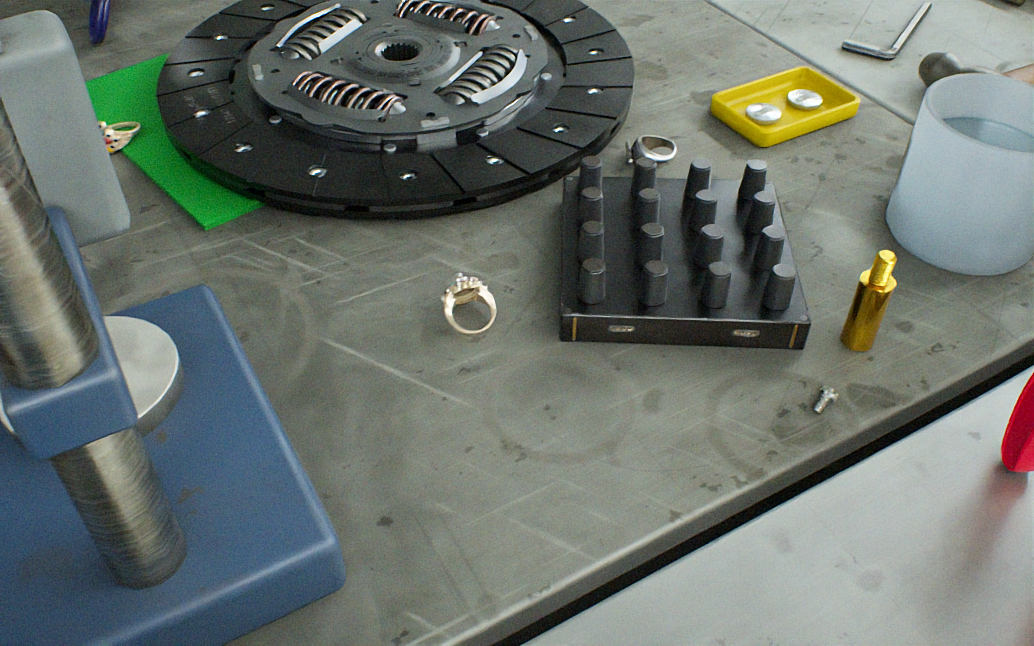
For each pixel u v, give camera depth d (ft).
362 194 1.503
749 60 1.970
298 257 1.480
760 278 1.360
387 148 1.622
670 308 1.311
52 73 0.845
